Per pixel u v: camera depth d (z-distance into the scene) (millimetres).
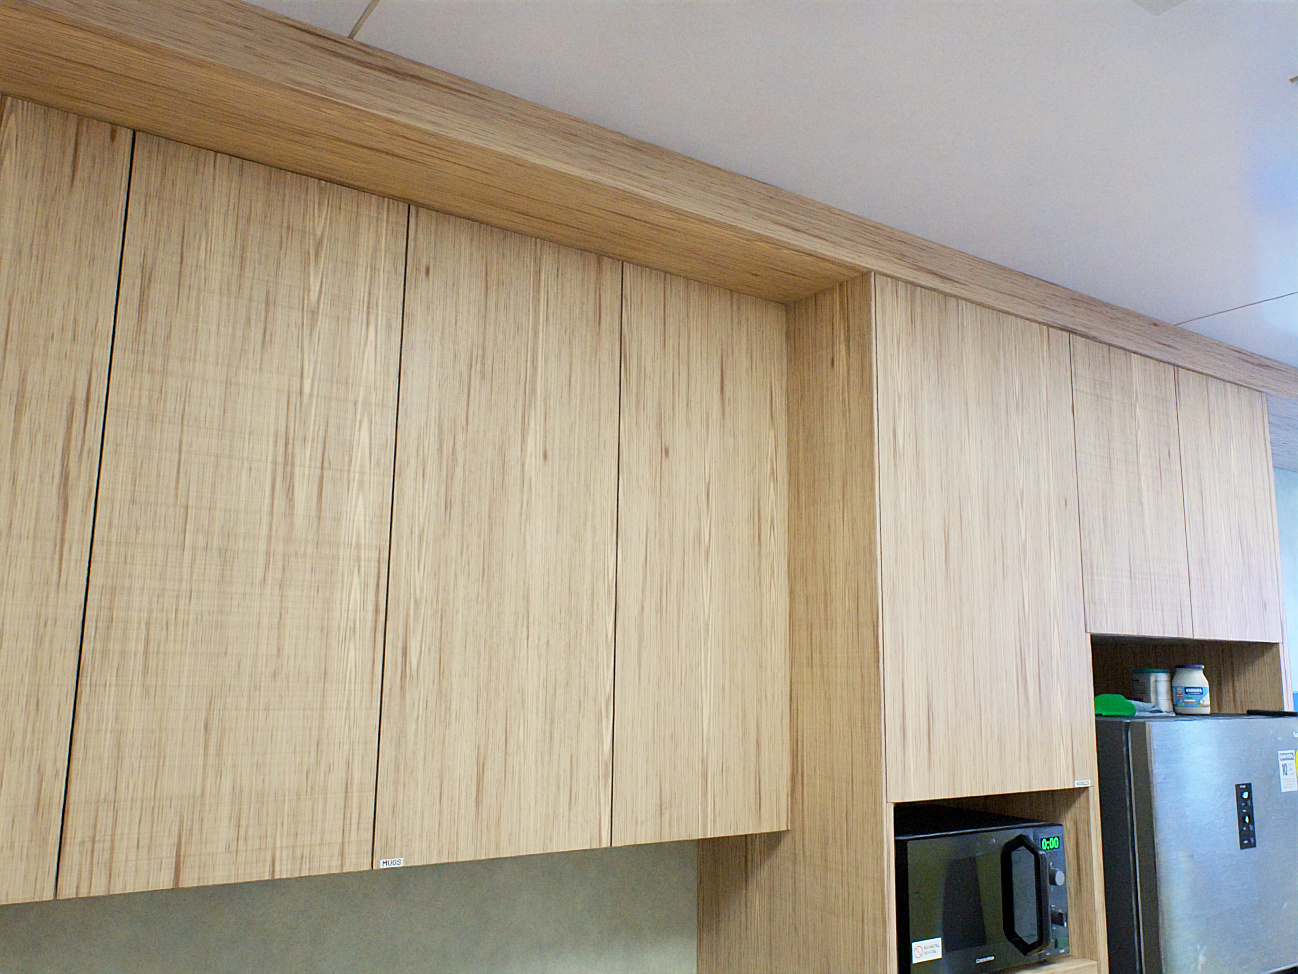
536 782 1872
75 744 1481
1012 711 2236
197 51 1439
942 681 2126
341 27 1544
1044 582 2356
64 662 1487
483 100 1685
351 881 1983
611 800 1958
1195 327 2811
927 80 1658
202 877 1550
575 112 1770
